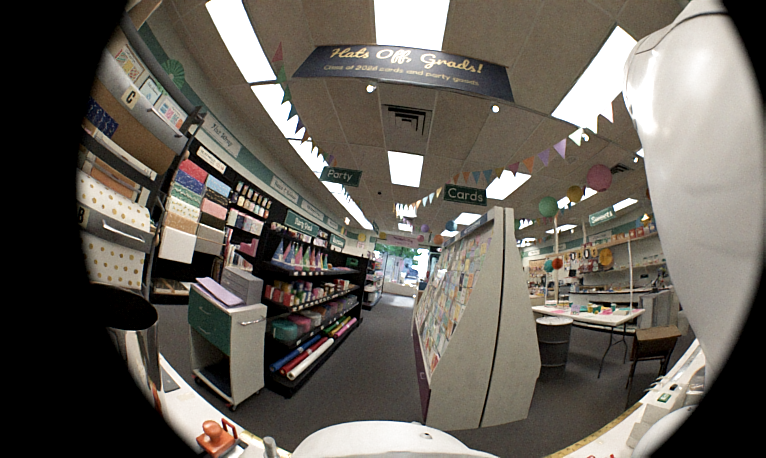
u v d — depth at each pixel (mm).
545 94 1579
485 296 1221
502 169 2387
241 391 452
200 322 514
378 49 1190
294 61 1493
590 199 3483
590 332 2443
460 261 2075
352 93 1918
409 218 6452
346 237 9353
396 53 1178
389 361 1887
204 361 468
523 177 3062
